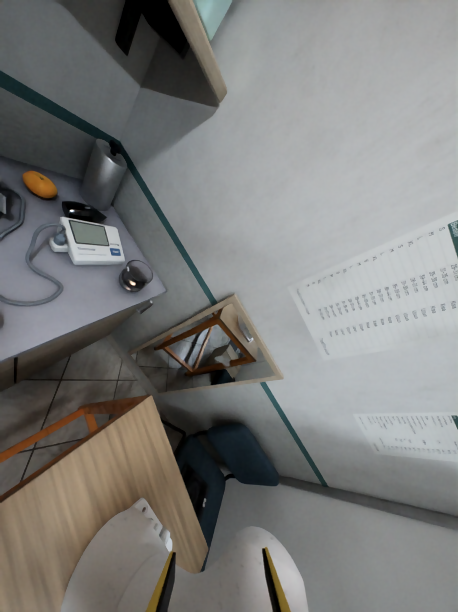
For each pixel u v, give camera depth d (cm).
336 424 61.0
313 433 67.8
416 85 27.1
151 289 62.5
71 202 45.9
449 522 54.5
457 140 27.5
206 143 43.3
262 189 42.0
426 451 50.4
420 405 46.1
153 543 28.7
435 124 27.8
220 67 36.4
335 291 43.9
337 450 65.8
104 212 59.3
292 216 41.5
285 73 32.7
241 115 38.0
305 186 38.1
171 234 59.1
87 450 33.6
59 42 32.1
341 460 67.0
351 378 51.6
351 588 54.4
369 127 30.9
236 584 17.3
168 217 56.9
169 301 73.7
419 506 59.6
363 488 67.9
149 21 32.2
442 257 33.3
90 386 99.7
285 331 54.9
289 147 36.7
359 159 33.0
